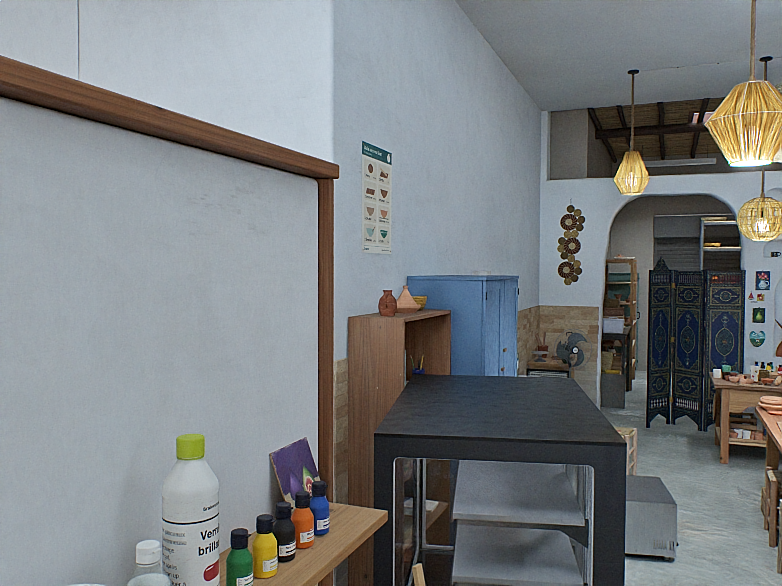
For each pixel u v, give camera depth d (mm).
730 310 7689
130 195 1019
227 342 1251
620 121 9417
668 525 4276
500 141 6575
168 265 1099
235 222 1268
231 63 3486
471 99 5584
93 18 3823
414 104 4334
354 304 3548
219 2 3502
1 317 824
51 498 896
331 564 1215
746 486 5815
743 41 5996
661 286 8009
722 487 5785
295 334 1481
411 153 4299
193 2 3564
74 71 3888
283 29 3365
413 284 4206
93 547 964
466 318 4084
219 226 1223
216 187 1213
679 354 8056
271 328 1391
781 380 6725
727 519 5041
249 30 3440
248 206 1307
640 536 4311
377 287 3828
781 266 7698
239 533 1079
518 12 5342
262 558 1134
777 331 7881
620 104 8289
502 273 6753
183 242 1133
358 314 3596
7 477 835
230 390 1263
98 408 968
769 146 3833
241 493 1301
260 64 3421
